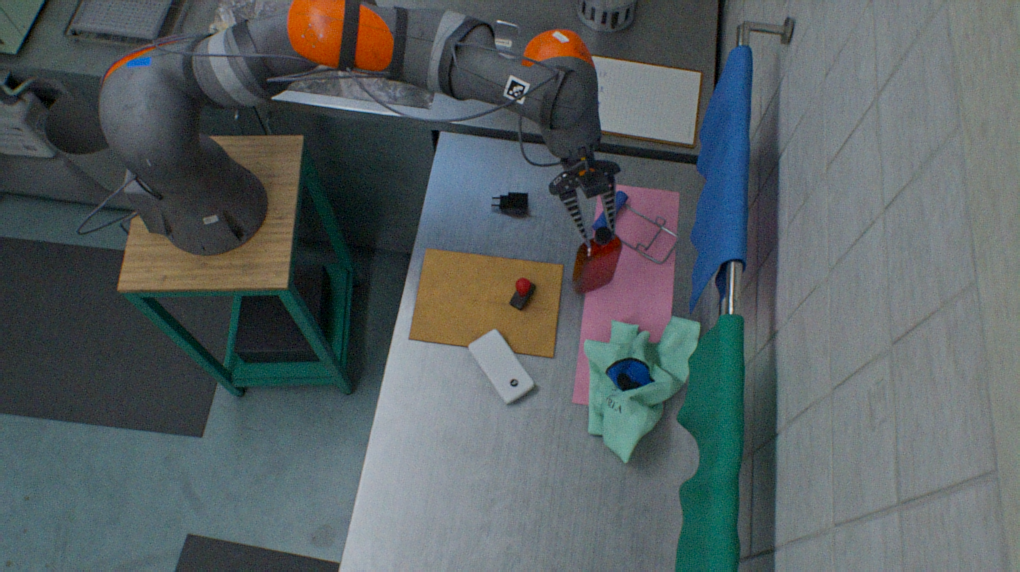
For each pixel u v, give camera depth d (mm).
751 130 1495
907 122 795
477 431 1515
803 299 1044
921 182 744
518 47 1755
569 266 1666
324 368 2349
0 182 2632
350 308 2460
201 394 2462
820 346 954
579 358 1578
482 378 1560
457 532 1436
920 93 774
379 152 2031
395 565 1411
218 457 2384
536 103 1257
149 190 1570
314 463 2379
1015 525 532
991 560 551
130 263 1736
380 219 2369
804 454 956
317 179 2024
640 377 1526
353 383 2486
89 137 2604
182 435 2411
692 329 1550
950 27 734
